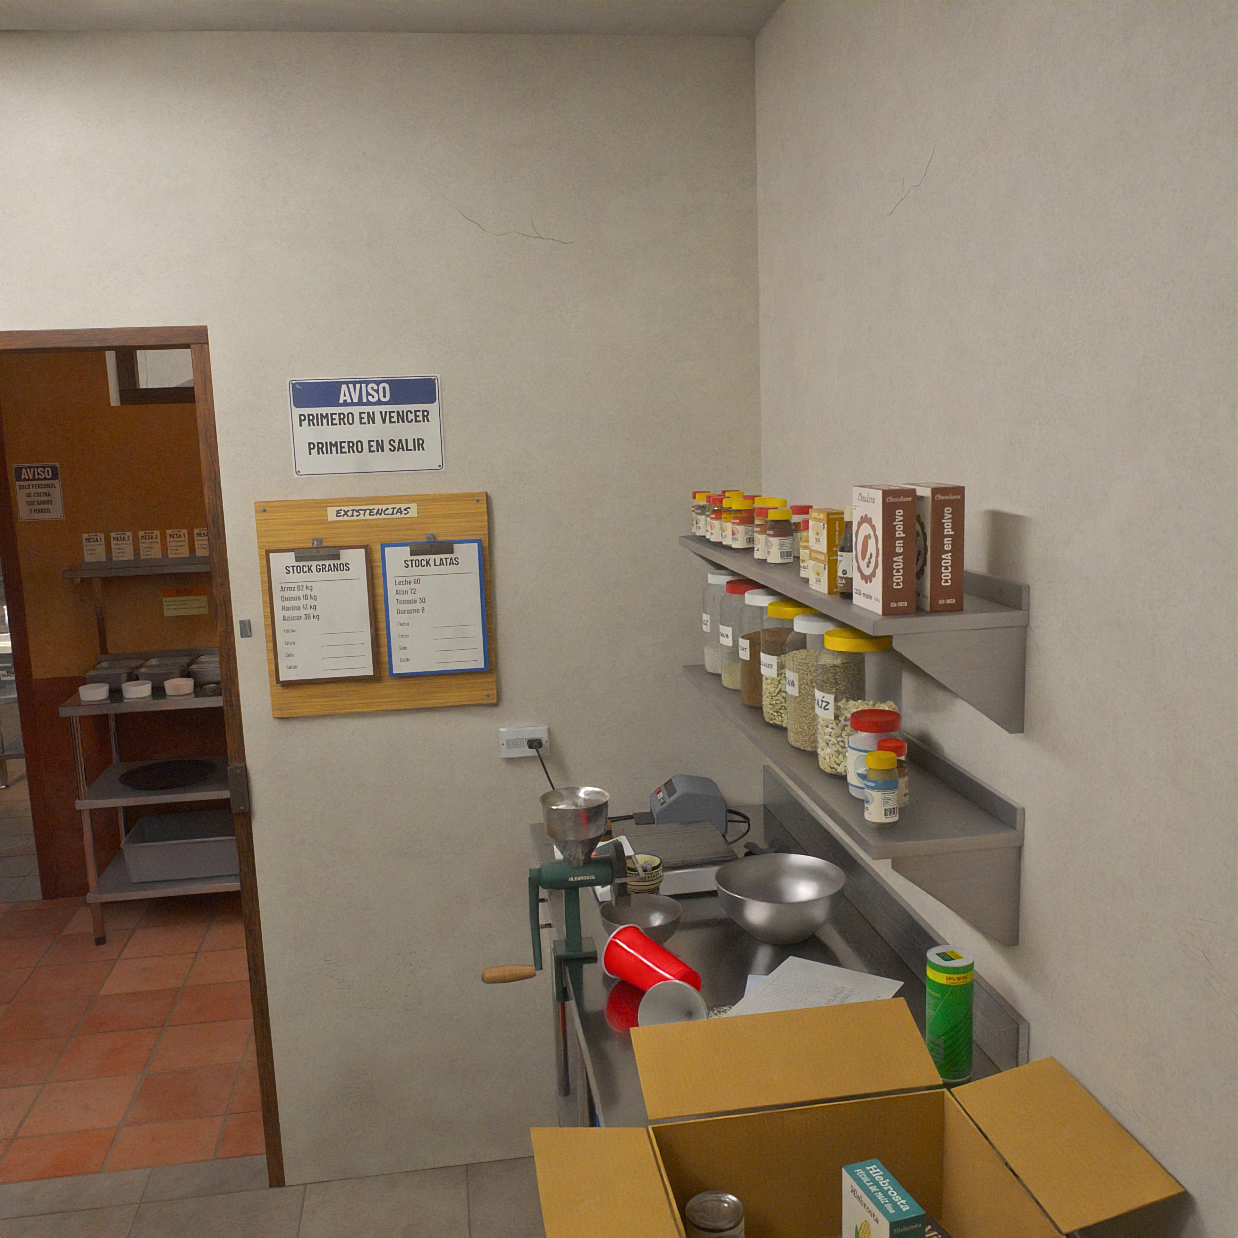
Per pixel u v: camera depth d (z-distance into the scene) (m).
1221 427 1.187
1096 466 1.417
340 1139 2.969
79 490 4.655
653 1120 1.639
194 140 2.555
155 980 4.121
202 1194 2.942
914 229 1.895
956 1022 1.691
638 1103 1.681
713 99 2.708
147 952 4.347
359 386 2.687
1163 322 1.270
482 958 2.950
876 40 2.000
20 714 4.743
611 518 2.825
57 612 4.715
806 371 2.480
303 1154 2.960
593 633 2.863
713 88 2.704
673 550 2.861
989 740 1.742
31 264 2.544
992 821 1.695
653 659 2.896
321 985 2.898
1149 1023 1.374
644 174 2.711
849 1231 1.446
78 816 4.853
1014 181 1.568
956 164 1.734
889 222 1.994
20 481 4.613
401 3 2.407
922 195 1.857
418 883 2.895
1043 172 1.494
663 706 2.919
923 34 1.816
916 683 2.001
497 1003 2.975
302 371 2.665
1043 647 1.569
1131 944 1.402
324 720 2.796
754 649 2.374
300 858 2.840
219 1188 2.964
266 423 2.670
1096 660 1.443
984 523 1.717
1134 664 1.363
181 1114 3.297
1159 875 1.338
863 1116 1.554
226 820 4.813
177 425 4.673
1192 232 1.212
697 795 2.714
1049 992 1.607
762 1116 1.531
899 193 1.945
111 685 4.477
